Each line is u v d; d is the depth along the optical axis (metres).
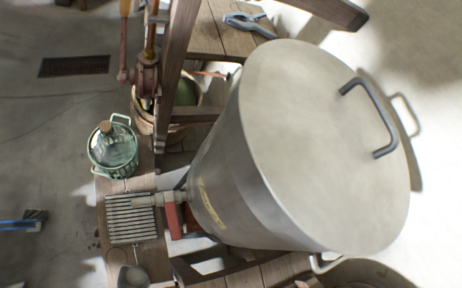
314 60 0.289
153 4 0.334
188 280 0.557
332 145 0.216
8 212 0.878
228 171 0.265
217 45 0.634
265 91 0.224
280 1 0.372
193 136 1.423
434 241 0.350
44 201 0.963
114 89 1.412
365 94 0.308
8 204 0.891
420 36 0.347
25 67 1.210
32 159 1.018
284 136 0.205
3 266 0.804
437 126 0.336
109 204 0.758
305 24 0.657
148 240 0.758
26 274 0.814
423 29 0.342
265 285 0.554
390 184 0.238
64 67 1.331
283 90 0.231
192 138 1.414
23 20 1.355
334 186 0.199
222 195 0.303
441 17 0.324
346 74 0.312
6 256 0.818
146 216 0.793
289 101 0.226
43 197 0.969
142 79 0.475
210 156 0.330
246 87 0.221
